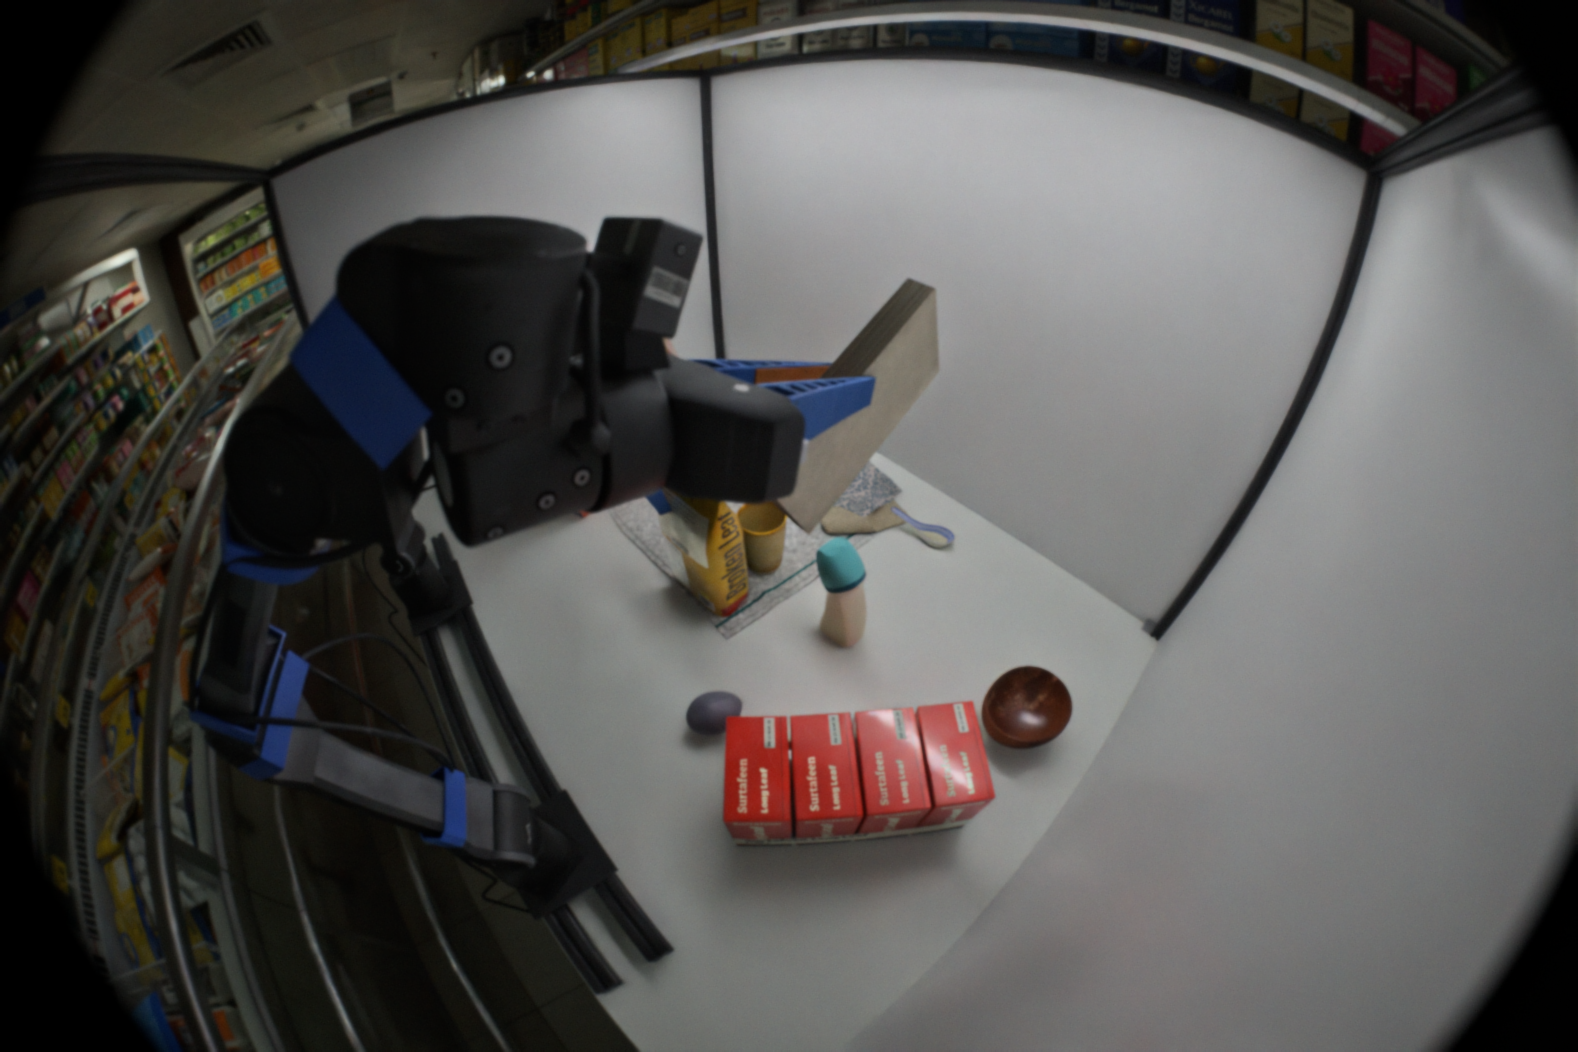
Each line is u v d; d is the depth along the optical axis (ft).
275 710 0.672
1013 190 2.063
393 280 0.329
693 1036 1.159
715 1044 1.141
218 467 2.686
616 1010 1.202
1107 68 1.363
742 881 1.662
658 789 1.939
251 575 0.399
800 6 2.673
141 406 5.476
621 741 2.096
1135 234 1.739
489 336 0.372
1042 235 2.081
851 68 2.266
